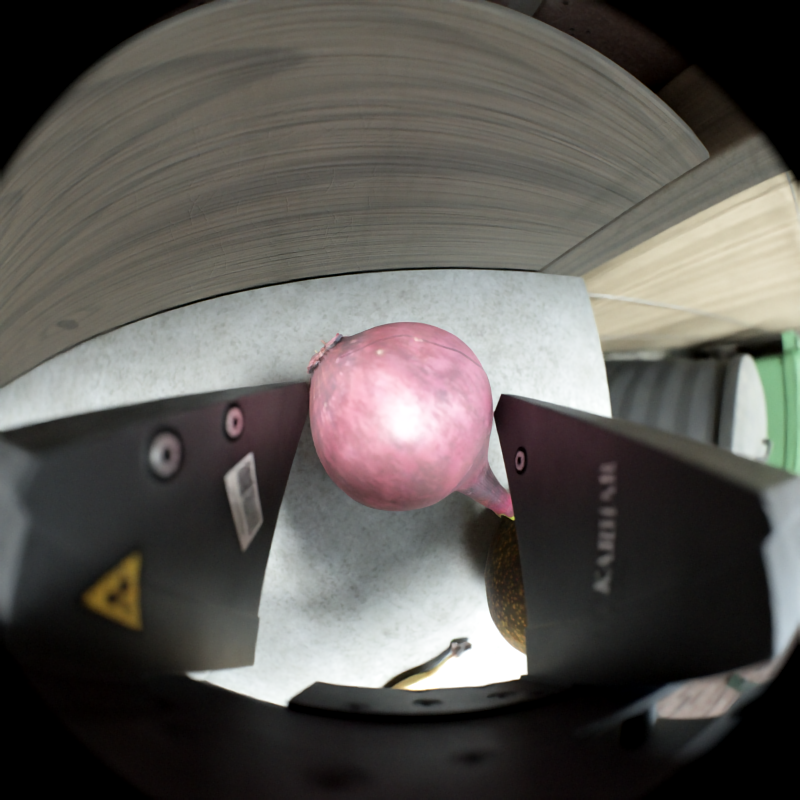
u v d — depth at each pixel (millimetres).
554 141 58
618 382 721
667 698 829
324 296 146
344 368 89
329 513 145
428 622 154
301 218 93
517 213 104
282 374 142
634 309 399
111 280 81
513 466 85
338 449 87
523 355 166
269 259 116
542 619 53
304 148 59
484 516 160
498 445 162
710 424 404
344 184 79
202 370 134
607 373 795
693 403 459
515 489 82
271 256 114
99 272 72
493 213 105
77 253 54
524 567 68
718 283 224
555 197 90
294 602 140
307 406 104
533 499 70
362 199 89
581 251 138
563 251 140
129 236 64
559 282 174
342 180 77
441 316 157
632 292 309
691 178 51
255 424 62
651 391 596
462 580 158
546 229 117
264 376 141
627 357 1249
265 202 78
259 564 62
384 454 81
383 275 152
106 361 121
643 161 55
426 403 81
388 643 149
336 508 146
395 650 150
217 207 72
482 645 160
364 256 133
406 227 112
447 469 87
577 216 102
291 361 143
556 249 138
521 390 166
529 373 167
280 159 61
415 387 81
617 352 1194
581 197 87
